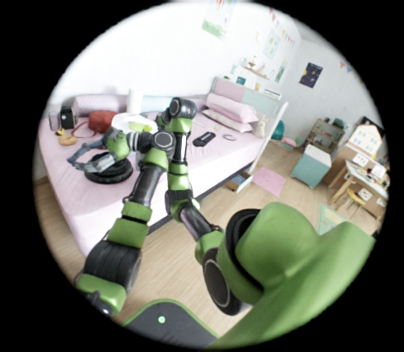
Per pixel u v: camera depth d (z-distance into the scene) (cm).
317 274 11.8
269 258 16.2
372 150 210.3
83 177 56.6
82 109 89.8
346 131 359.3
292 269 15.2
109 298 21.6
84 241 51.8
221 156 108.9
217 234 34.7
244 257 17.7
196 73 171.7
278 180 225.2
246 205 159.4
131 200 37.6
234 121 163.7
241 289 18.3
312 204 199.4
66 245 79.2
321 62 339.4
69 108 74.2
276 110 167.2
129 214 35.0
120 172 61.6
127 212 35.2
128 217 35.1
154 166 41.6
